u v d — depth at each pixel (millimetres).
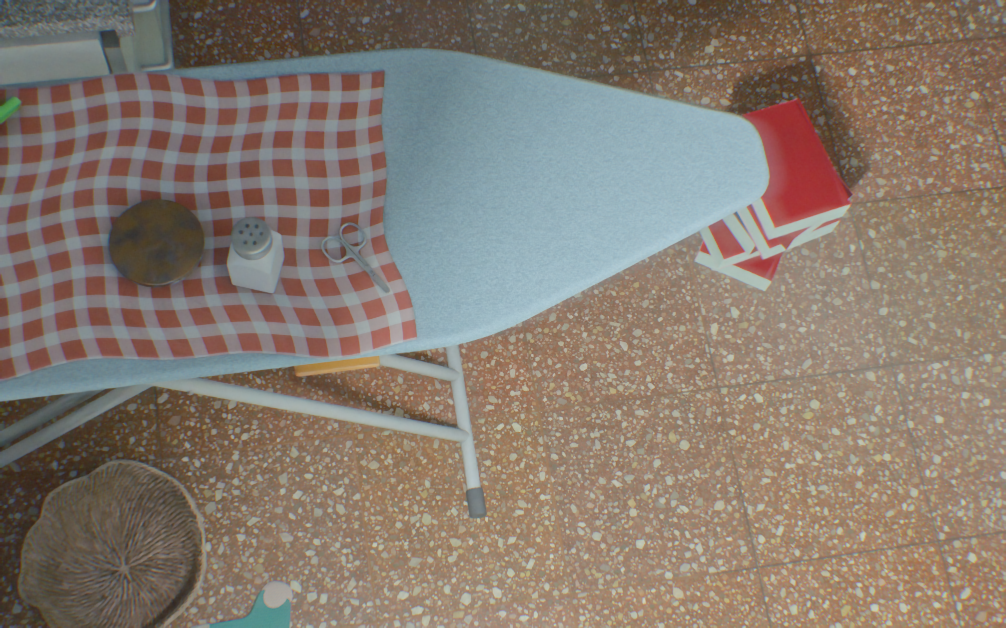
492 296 1526
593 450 2368
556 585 2284
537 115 1607
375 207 1548
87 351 1468
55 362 1461
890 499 2379
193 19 2592
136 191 1535
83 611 2190
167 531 2255
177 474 2298
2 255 1497
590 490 2343
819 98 2639
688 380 2424
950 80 2676
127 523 2254
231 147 1562
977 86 2676
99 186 1534
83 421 2047
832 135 2614
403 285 1521
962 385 2461
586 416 2387
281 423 2341
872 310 2497
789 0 2709
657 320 2458
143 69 1837
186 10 2597
